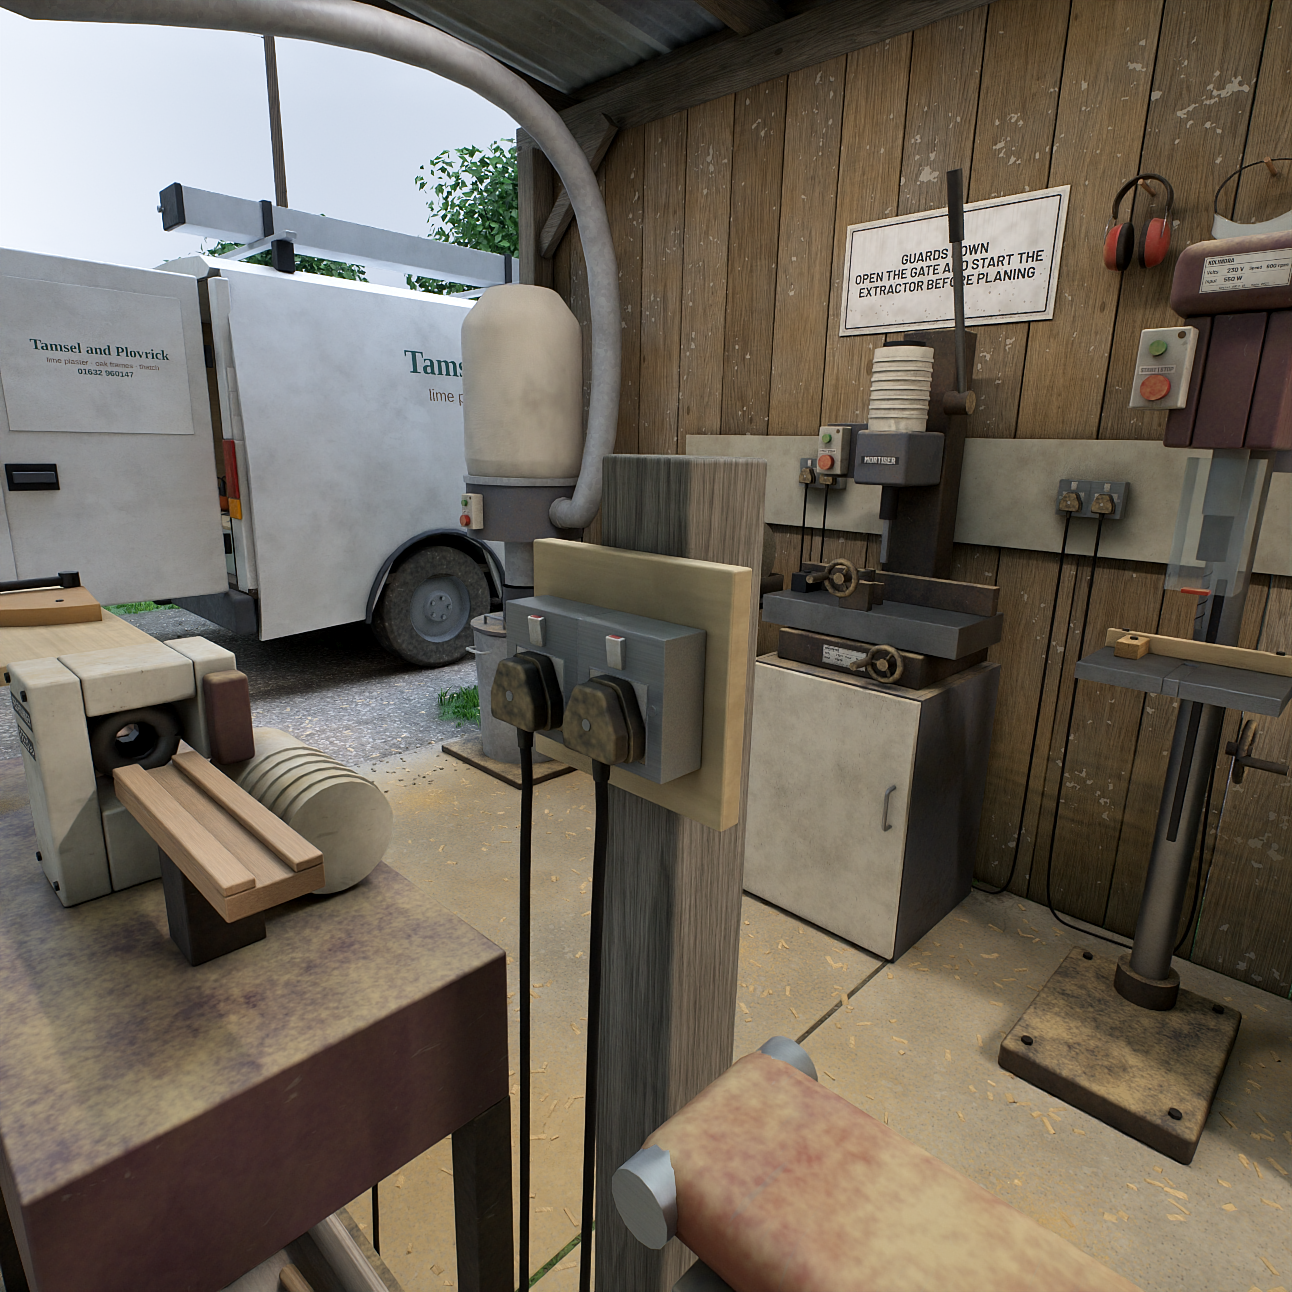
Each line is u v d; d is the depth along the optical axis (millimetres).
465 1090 688
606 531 539
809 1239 306
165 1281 526
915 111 2146
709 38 2771
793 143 2405
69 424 3103
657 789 518
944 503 2079
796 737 2043
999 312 2074
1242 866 1900
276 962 671
